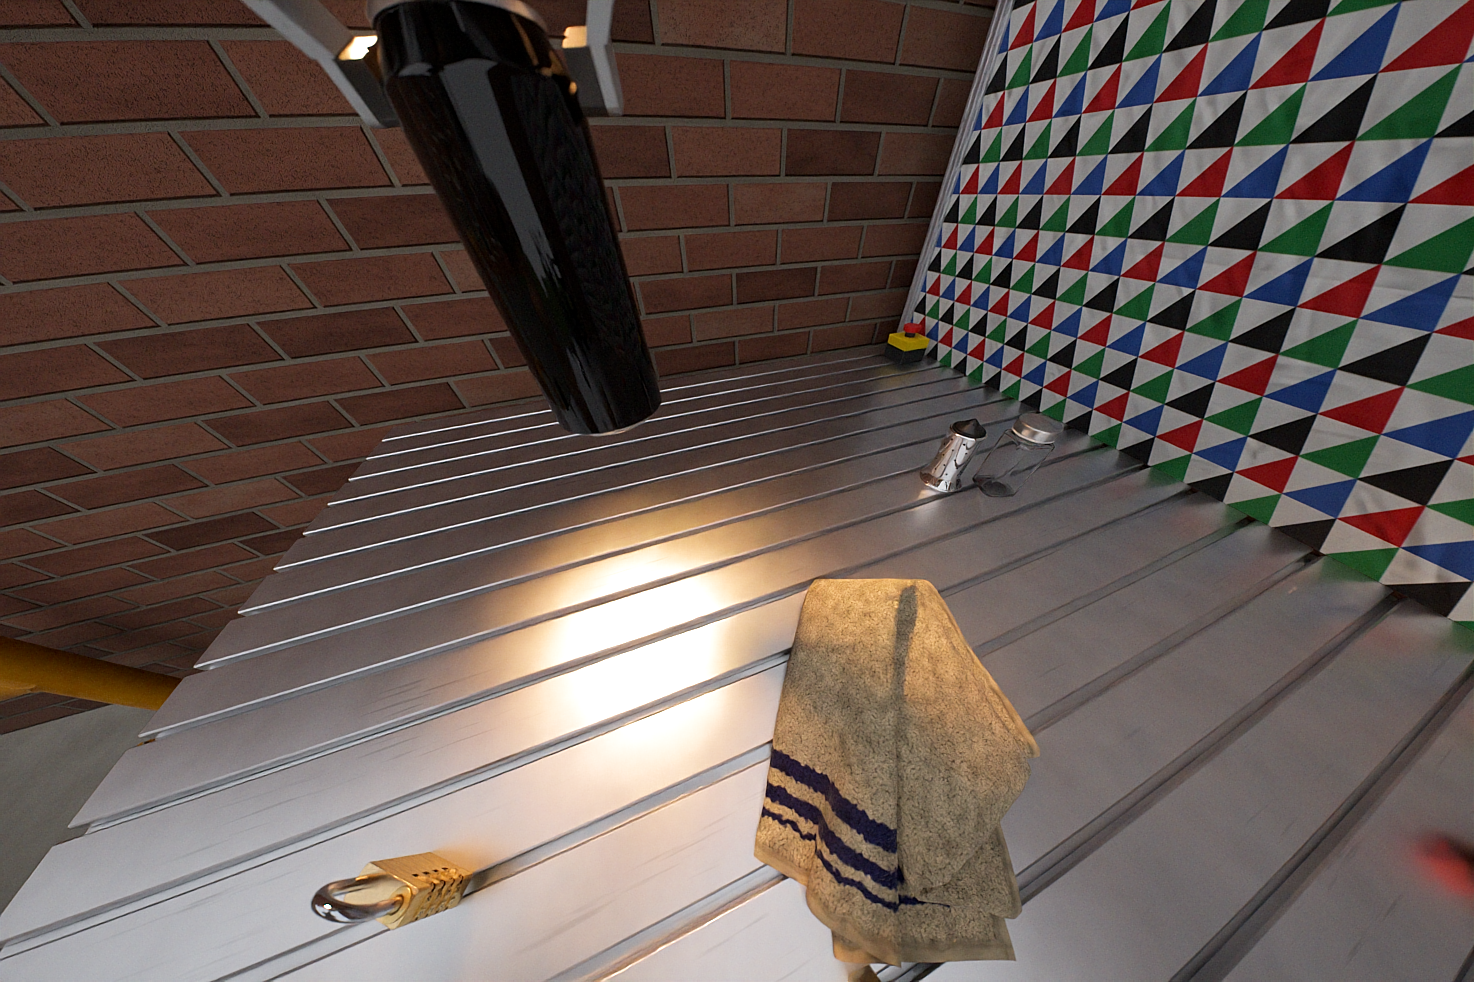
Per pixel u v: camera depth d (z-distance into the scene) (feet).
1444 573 0.978
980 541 1.252
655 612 1.062
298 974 0.553
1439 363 0.914
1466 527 0.932
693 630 1.017
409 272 1.780
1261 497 1.283
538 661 0.954
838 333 2.959
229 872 0.666
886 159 2.162
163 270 1.473
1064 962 0.559
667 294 2.290
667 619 1.044
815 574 1.158
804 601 0.986
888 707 0.693
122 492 1.977
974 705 0.746
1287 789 0.714
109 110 1.167
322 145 1.404
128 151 1.240
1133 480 1.495
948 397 2.115
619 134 1.694
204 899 0.614
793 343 2.879
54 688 2.193
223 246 1.492
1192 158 1.228
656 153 1.790
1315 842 0.676
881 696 0.706
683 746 0.802
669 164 1.838
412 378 2.119
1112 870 0.637
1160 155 1.298
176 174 1.317
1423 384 0.943
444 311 1.945
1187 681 0.882
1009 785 0.659
